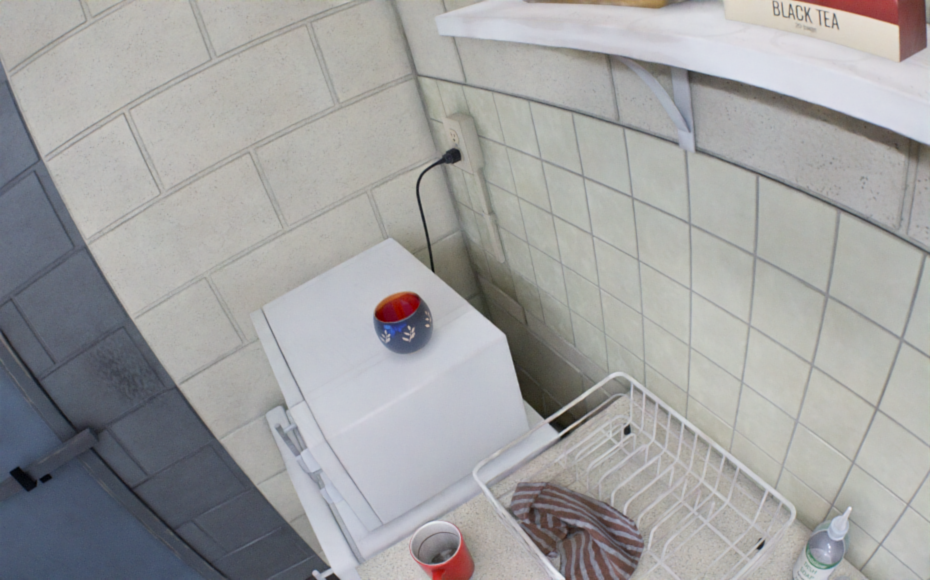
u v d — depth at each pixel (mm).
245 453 1390
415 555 775
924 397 412
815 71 210
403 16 1078
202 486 1366
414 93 1201
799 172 472
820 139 427
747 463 779
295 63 1045
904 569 486
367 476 892
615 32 324
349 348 979
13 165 825
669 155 644
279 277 1238
